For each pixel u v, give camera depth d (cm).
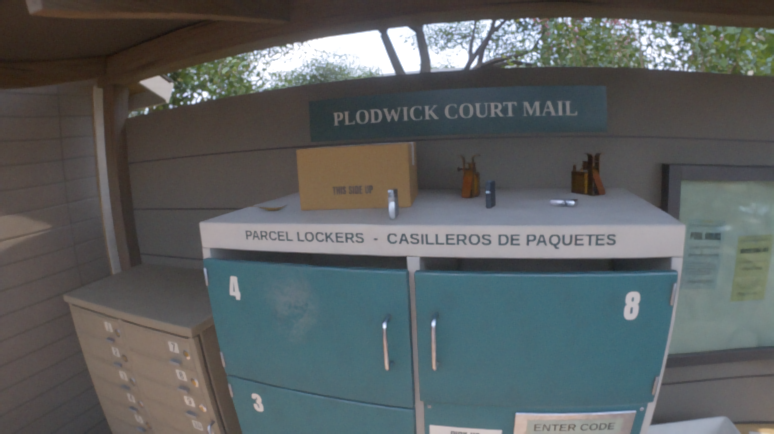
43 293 136.0
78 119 154.7
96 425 153.2
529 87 113.3
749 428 107.4
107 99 147.8
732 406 111.0
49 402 132.7
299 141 134.6
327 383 85.3
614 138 109.9
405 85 122.6
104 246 172.7
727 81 96.7
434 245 76.1
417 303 76.3
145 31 119.9
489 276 72.1
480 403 77.0
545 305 70.5
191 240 154.5
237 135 140.4
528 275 70.4
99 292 124.5
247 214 96.4
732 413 111.3
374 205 95.7
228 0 89.3
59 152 145.5
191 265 156.9
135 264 162.1
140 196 159.0
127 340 113.3
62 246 147.4
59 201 146.3
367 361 81.5
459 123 120.2
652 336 66.4
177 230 155.8
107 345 117.9
